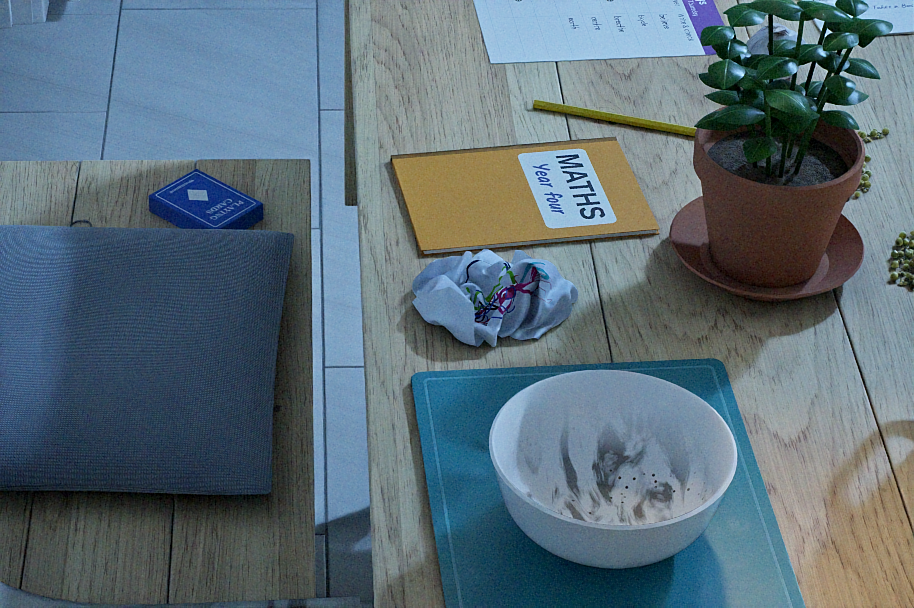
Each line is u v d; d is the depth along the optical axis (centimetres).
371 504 140.7
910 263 162.6
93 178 222.1
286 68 330.8
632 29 190.4
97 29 338.5
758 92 152.4
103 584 175.4
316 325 280.0
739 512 139.9
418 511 140.0
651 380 139.9
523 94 181.3
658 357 153.5
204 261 202.3
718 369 151.7
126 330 193.5
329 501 253.3
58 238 204.6
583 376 140.2
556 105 178.9
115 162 224.5
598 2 194.1
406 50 186.5
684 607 132.9
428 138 175.5
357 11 191.7
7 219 215.8
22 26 338.6
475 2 193.4
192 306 196.4
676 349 154.3
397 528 138.7
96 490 182.0
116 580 175.8
